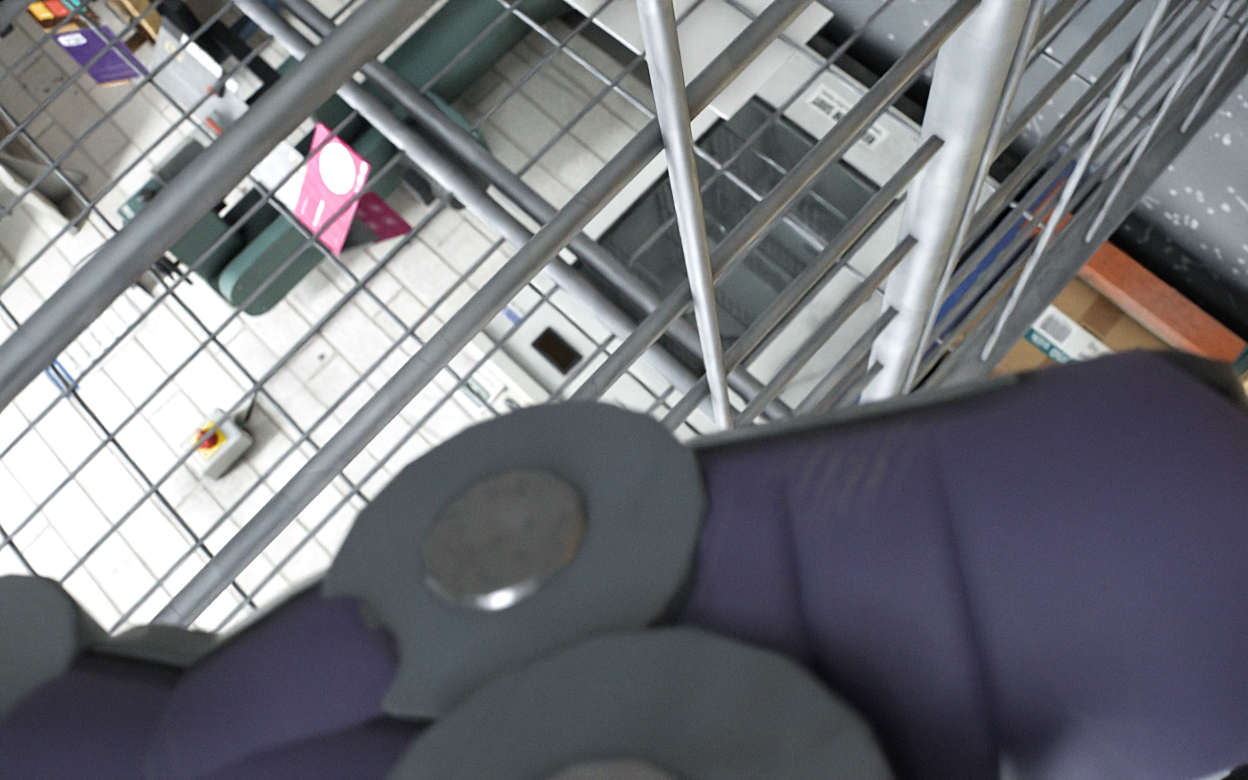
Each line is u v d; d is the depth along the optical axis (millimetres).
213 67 2260
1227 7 448
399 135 757
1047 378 50
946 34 200
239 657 51
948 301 1793
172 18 2629
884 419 51
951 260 344
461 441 58
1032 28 232
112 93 2964
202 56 2272
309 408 2587
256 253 2436
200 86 2299
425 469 57
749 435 54
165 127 2901
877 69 2109
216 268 2444
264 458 2562
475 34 2569
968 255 2047
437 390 2558
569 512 51
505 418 58
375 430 135
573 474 53
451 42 2571
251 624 53
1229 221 1664
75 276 84
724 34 767
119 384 2676
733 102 749
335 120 2434
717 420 257
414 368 135
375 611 50
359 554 54
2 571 2562
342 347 2625
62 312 84
